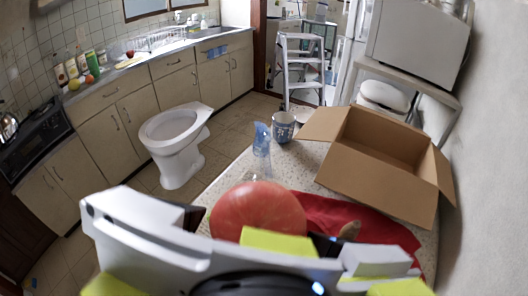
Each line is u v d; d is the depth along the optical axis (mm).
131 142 1180
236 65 1776
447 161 403
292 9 3231
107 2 887
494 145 220
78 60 869
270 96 2273
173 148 1013
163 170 1189
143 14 1267
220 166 1443
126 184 1259
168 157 1108
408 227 364
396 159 528
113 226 57
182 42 1288
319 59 1817
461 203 300
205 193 446
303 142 591
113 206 68
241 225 132
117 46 1053
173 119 1300
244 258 53
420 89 480
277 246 63
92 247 838
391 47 516
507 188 147
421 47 450
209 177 1361
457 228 275
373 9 474
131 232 63
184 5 1540
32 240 547
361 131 554
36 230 596
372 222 371
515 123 148
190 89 1477
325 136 434
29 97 631
